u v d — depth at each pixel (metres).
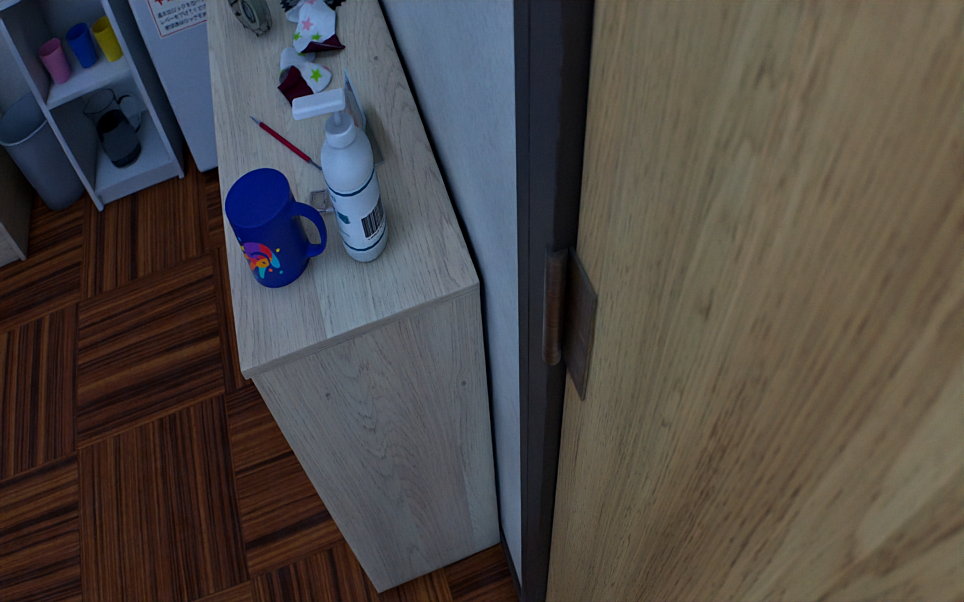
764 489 0.279
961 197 0.144
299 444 0.935
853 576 0.225
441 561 1.477
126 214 2.091
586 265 0.445
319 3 1.100
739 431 0.290
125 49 1.780
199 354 1.812
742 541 0.313
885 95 0.160
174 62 1.830
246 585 1.494
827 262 0.203
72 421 1.719
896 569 0.199
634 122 0.316
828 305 0.207
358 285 0.827
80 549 1.538
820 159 0.193
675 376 0.346
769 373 0.254
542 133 0.409
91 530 1.563
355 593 1.482
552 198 0.425
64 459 1.662
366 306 0.811
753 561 0.306
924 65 0.144
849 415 0.209
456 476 1.194
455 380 0.968
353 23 1.096
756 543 0.298
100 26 1.819
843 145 0.181
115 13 1.718
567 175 0.409
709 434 0.322
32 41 1.750
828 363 0.215
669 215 0.306
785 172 0.212
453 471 1.175
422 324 0.847
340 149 0.737
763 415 0.266
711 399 0.311
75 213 2.109
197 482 1.625
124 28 1.784
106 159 2.130
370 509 1.162
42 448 1.679
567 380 0.576
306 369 0.823
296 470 1.635
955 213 0.147
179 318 1.875
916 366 0.173
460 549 1.466
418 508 1.231
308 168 0.931
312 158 0.941
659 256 0.328
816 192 0.199
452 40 0.656
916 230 0.161
